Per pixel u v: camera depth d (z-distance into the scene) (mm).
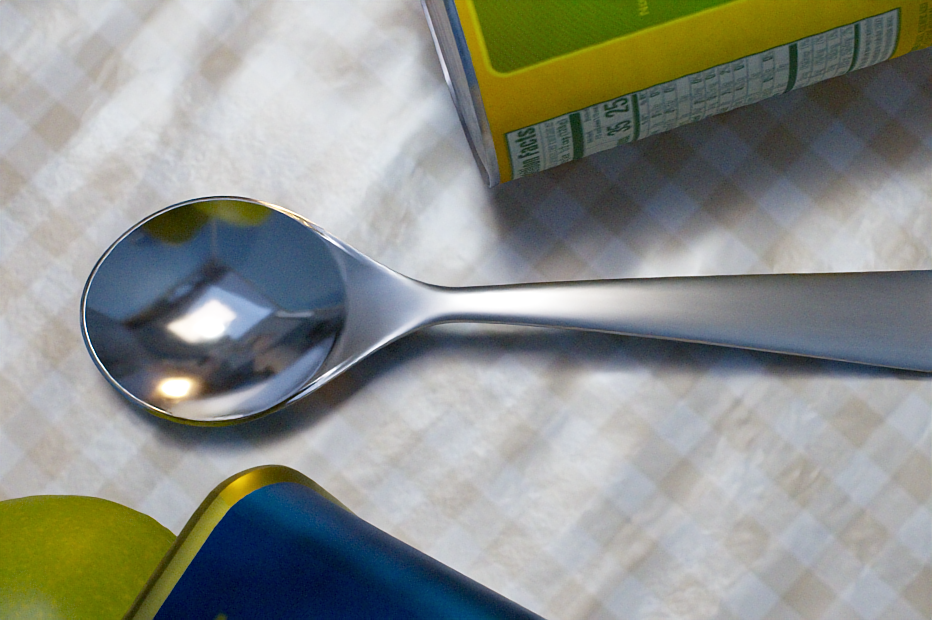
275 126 521
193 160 521
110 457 505
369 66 524
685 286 495
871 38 473
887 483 496
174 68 526
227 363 506
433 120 520
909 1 466
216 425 495
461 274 511
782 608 491
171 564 422
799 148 515
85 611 442
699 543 495
